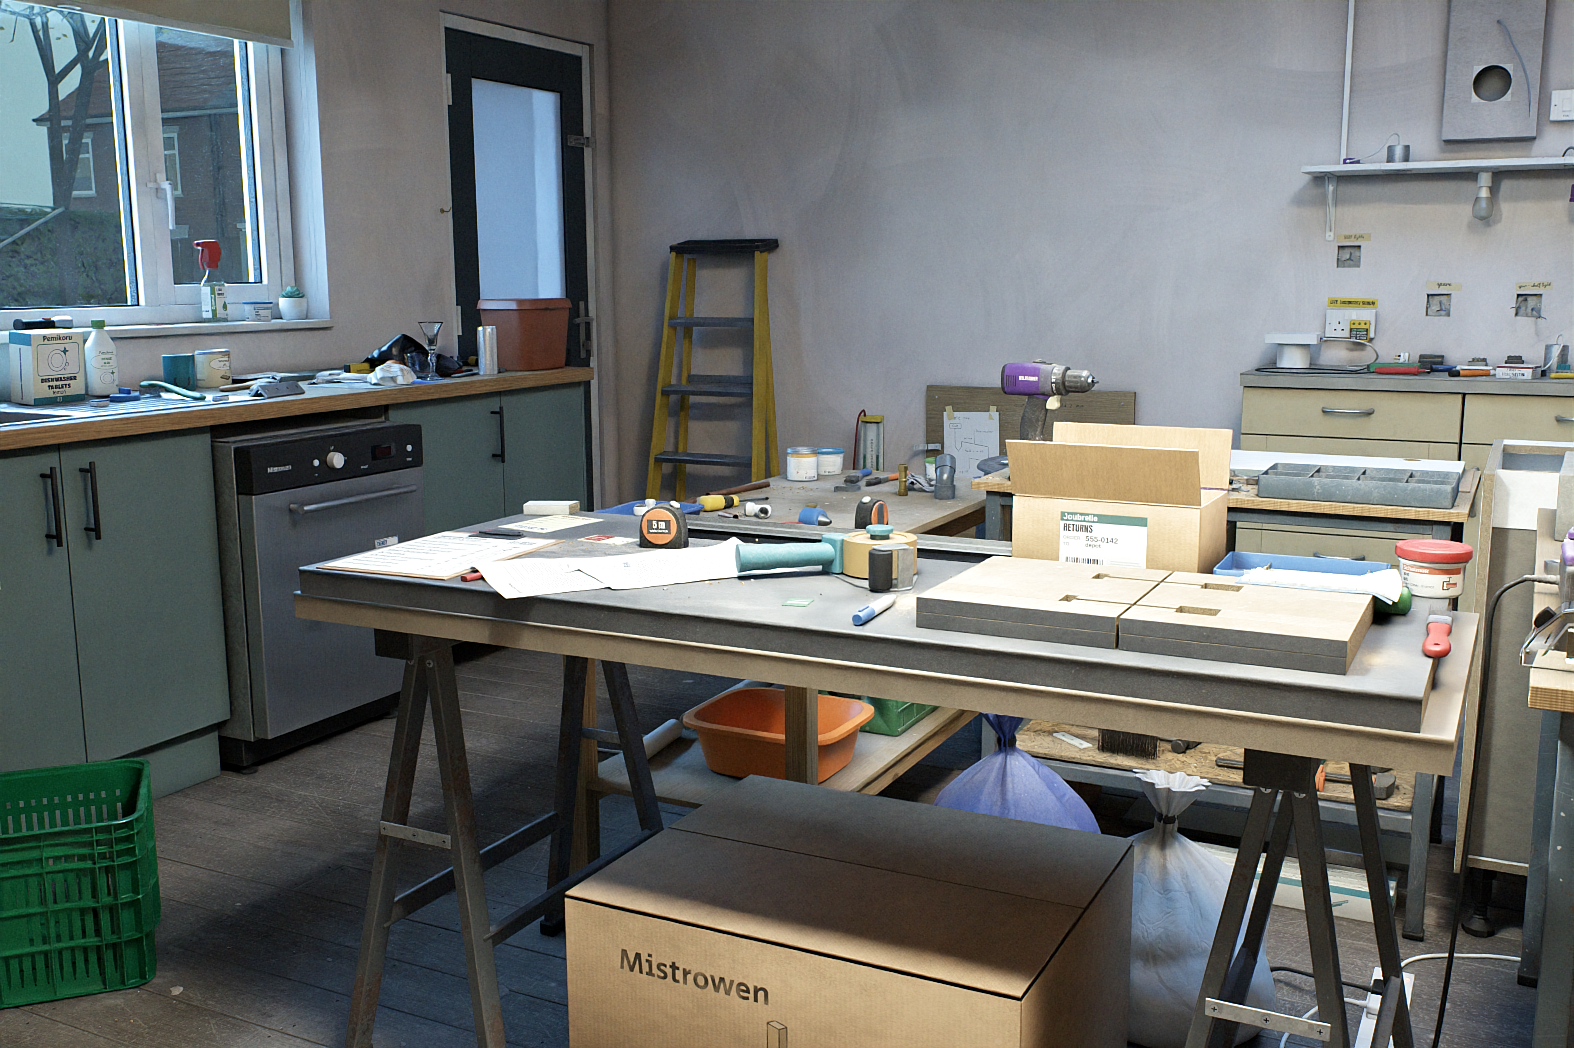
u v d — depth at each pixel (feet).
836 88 17.546
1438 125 14.680
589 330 19.097
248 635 11.478
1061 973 6.189
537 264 18.068
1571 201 13.837
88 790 9.111
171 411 10.856
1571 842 4.746
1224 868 7.770
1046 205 16.607
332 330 14.944
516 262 17.698
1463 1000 8.100
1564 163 13.516
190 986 8.339
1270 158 15.446
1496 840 8.627
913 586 6.491
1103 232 16.361
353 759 12.213
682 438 18.963
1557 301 14.439
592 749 9.269
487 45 16.879
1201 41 15.582
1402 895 9.464
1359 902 9.084
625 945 6.550
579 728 8.586
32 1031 7.852
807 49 17.639
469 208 16.805
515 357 14.955
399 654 6.840
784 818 7.550
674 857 7.056
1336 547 14.212
